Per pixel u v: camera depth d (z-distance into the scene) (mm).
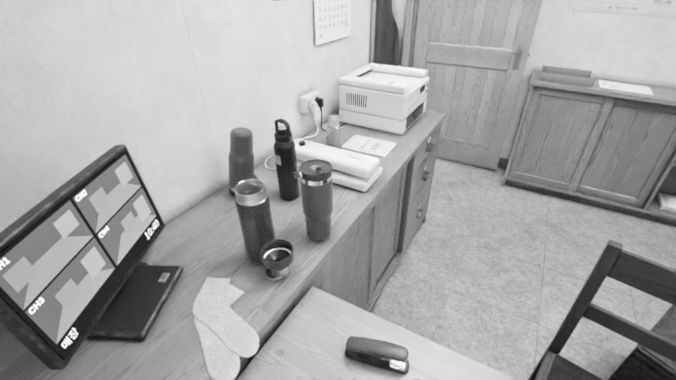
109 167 767
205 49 1061
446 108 2879
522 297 1793
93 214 711
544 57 2449
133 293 823
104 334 730
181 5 950
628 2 2064
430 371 745
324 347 798
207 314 788
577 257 2036
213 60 1099
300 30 1444
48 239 602
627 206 2325
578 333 1602
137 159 964
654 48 2106
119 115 885
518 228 2278
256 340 740
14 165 714
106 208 749
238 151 1115
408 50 2818
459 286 1866
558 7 2264
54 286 606
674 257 2014
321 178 876
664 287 818
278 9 1293
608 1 2113
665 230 2231
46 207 606
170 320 783
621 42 2179
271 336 826
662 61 2115
